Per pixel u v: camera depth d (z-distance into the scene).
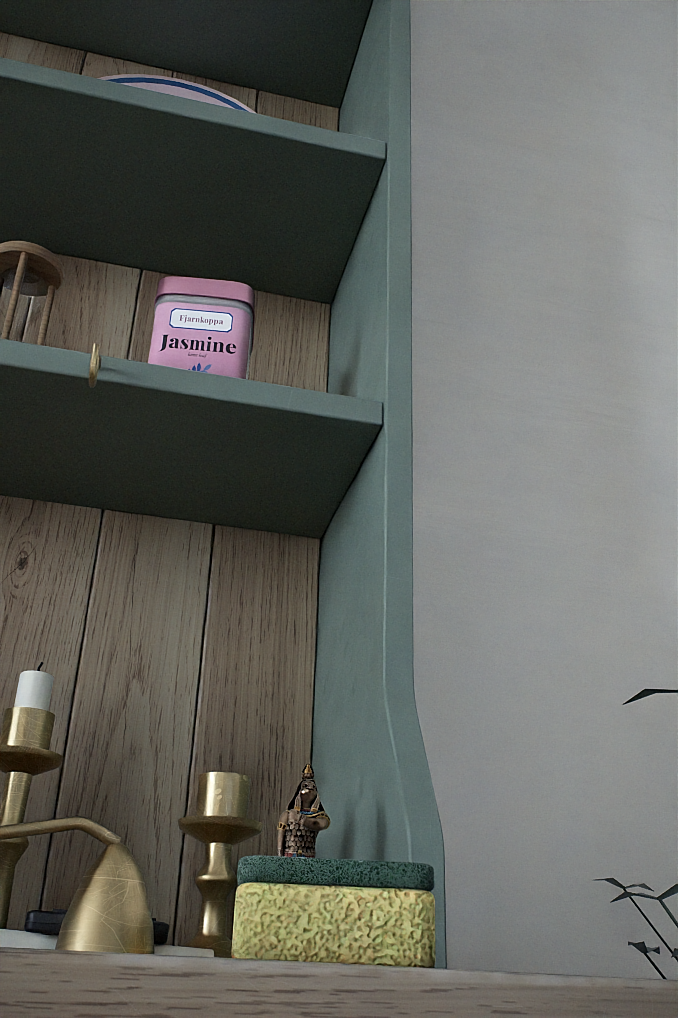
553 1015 0.283
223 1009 0.263
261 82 1.053
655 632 0.921
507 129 1.191
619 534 0.962
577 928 0.780
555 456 0.986
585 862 0.806
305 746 0.754
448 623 0.873
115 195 0.835
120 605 0.769
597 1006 0.287
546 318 1.067
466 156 1.152
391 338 0.703
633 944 0.625
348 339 0.844
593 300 1.097
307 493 0.764
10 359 0.626
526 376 1.023
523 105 1.219
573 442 0.999
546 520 0.948
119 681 0.742
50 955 0.260
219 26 0.995
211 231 0.870
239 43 1.012
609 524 0.964
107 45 1.019
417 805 0.515
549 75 1.258
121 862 0.371
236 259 0.901
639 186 1.203
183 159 0.798
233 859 0.705
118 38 1.011
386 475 0.650
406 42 0.855
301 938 0.304
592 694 0.876
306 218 0.852
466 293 1.055
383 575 0.618
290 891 0.310
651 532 0.972
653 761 0.861
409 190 0.774
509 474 0.962
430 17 1.253
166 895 0.684
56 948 0.357
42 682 0.616
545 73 1.258
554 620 0.901
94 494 0.777
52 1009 0.254
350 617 0.691
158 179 0.818
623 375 1.057
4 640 0.735
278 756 0.746
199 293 0.739
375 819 0.559
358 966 0.278
